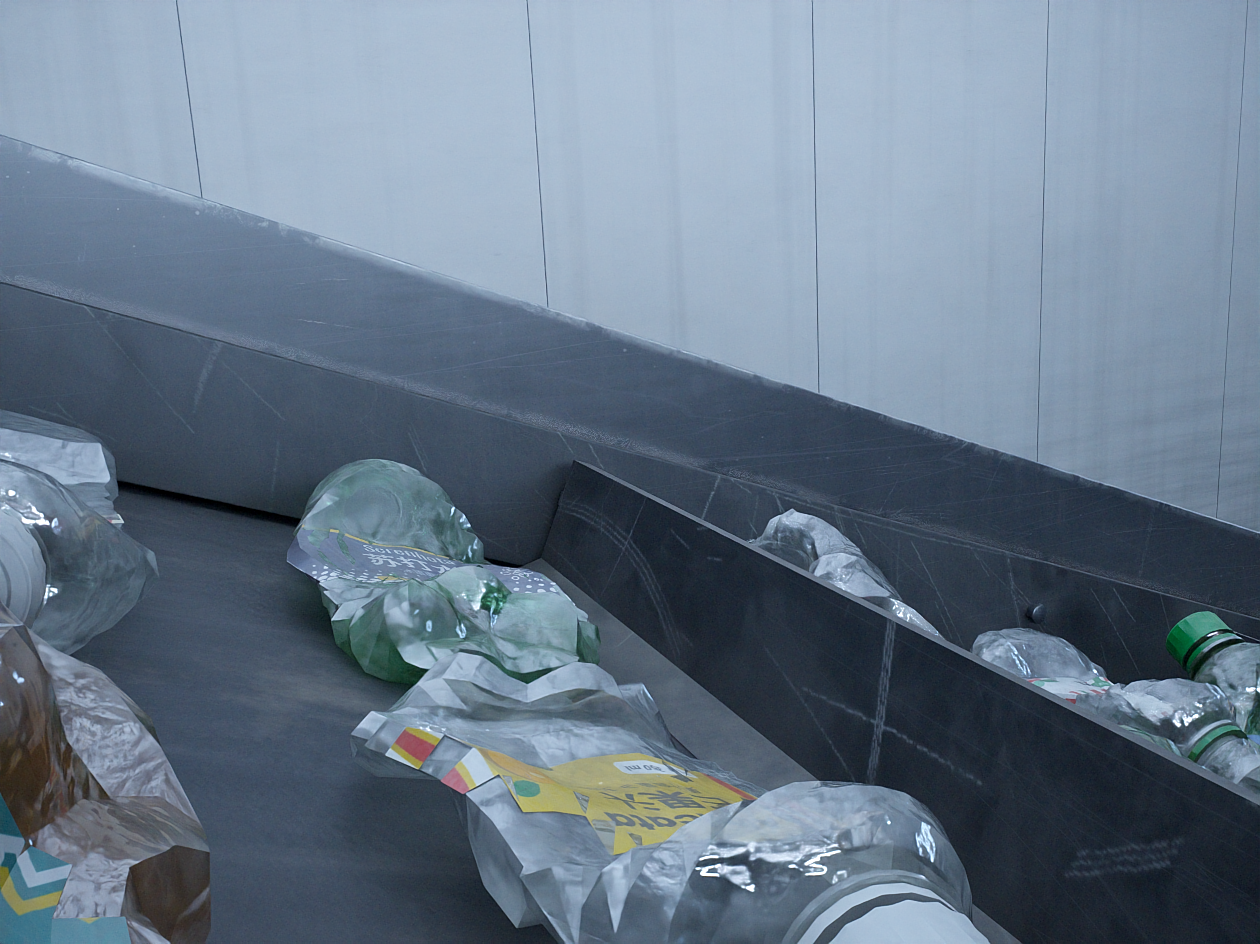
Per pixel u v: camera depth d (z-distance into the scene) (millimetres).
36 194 440
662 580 416
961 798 260
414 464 509
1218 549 723
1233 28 4297
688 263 3622
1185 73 4248
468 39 3240
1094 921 221
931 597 634
